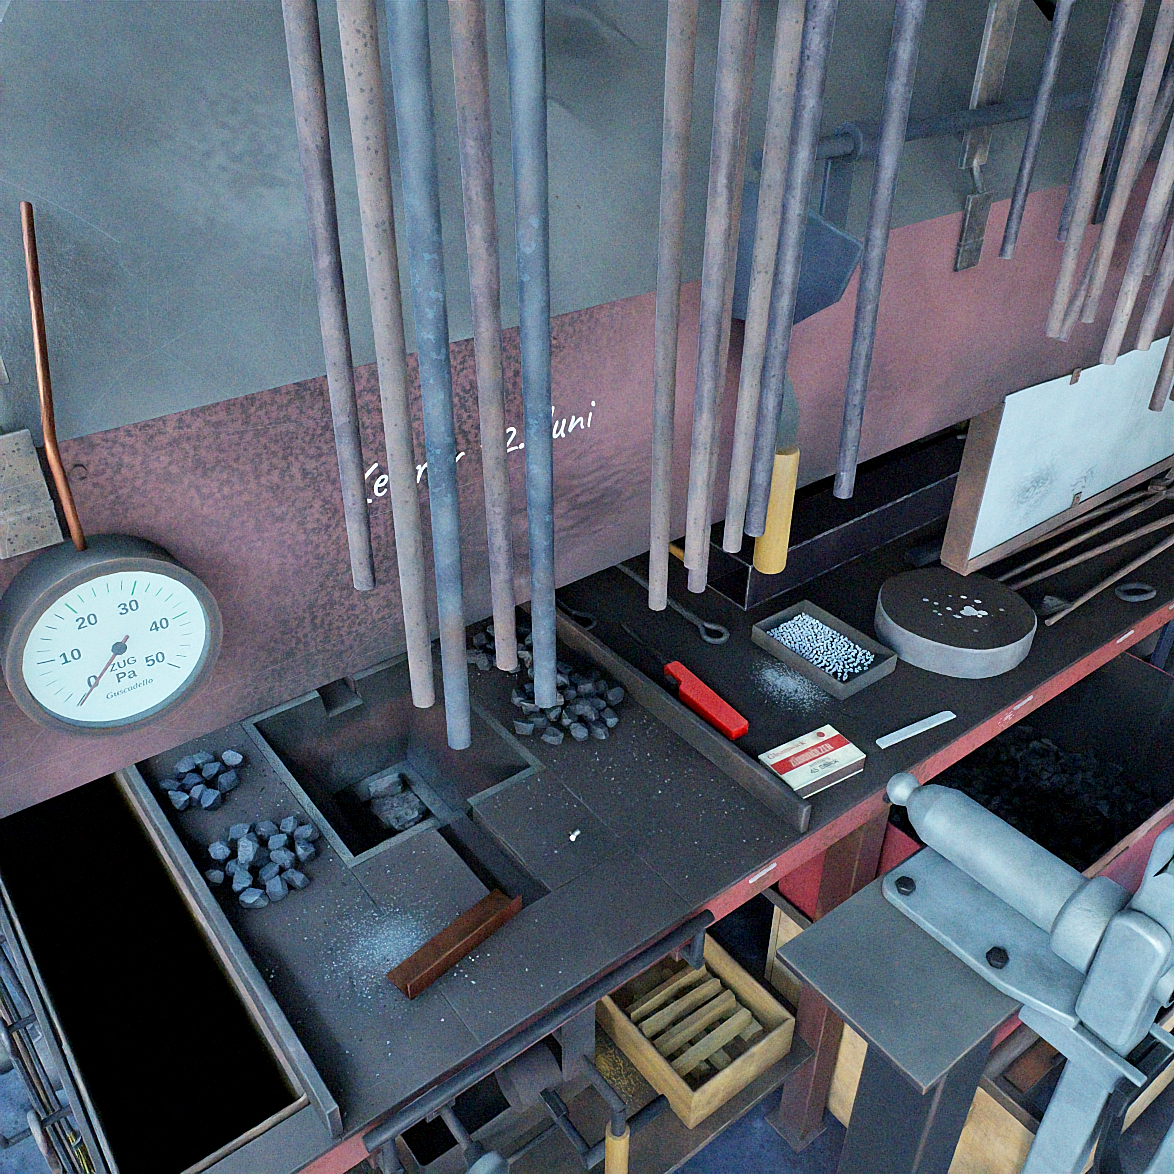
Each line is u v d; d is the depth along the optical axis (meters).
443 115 0.708
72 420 0.531
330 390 0.442
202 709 0.645
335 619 0.676
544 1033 1.025
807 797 1.276
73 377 0.541
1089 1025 1.019
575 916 1.130
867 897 1.176
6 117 0.587
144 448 0.552
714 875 1.177
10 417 0.521
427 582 0.709
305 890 1.158
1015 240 0.739
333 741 1.436
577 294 0.688
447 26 0.744
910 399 0.958
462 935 1.106
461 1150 1.411
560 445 0.726
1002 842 1.071
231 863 1.166
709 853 1.203
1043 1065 1.436
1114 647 1.577
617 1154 1.170
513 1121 1.461
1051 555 1.709
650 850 1.206
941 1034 1.040
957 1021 1.052
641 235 0.732
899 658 1.500
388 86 0.701
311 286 0.616
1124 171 0.724
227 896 1.151
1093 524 1.808
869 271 0.498
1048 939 1.115
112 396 0.544
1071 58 1.047
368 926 1.119
